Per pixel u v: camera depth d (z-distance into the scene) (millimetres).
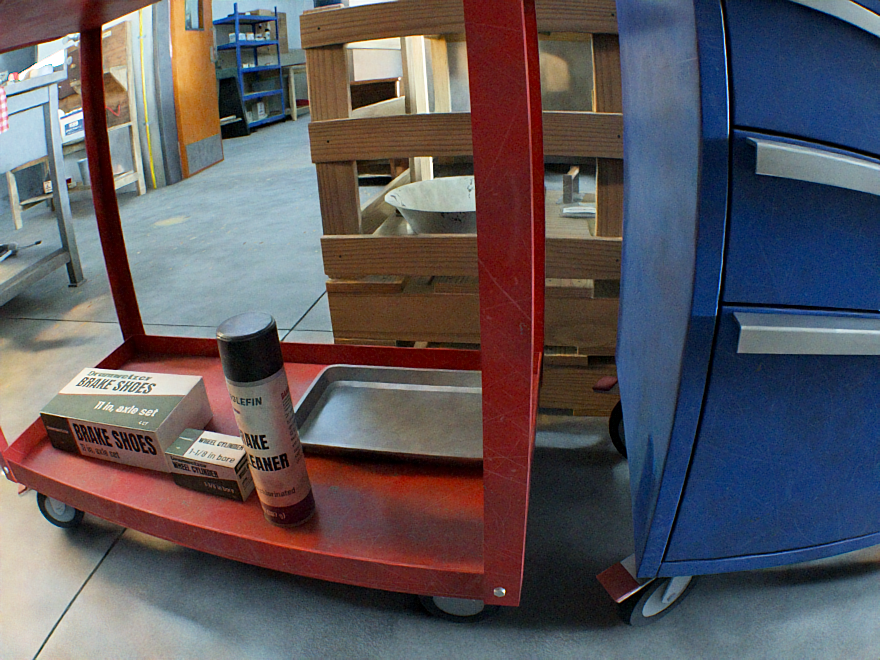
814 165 295
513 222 368
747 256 357
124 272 1018
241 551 583
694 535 467
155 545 774
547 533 781
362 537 622
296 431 617
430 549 599
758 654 502
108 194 952
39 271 1753
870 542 432
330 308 1050
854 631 454
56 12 551
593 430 995
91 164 904
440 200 1236
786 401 393
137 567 725
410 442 777
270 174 3706
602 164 858
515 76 328
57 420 743
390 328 1041
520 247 374
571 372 1003
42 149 1723
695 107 337
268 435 585
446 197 1240
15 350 1468
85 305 1769
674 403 426
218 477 673
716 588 627
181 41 3698
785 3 269
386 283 1005
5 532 741
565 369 1003
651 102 508
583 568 710
